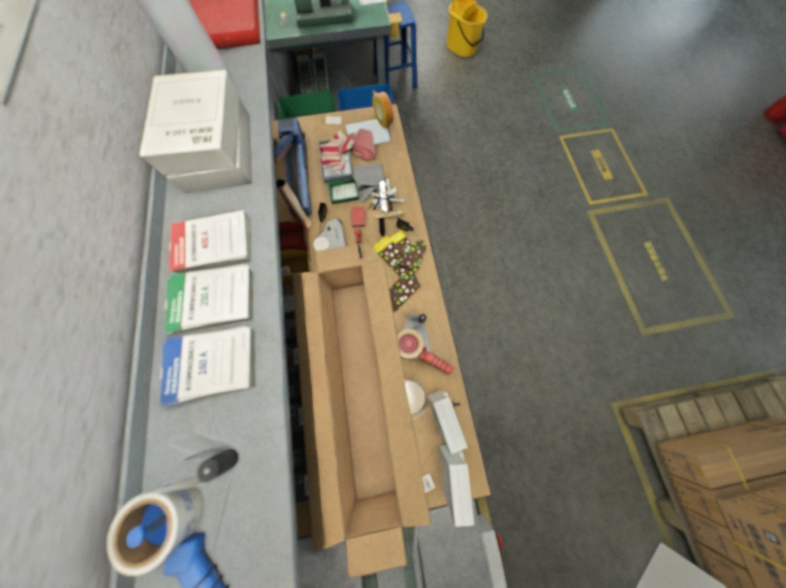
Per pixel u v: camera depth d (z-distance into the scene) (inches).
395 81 91.90
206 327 18.83
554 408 61.92
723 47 97.45
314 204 43.40
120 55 20.88
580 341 66.41
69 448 13.54
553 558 53.82
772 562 39.65
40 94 15.02
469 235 74.84
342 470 27.34
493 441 59.88
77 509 13.43
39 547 11.90
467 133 85.41
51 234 14.37
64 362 13.95
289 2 55.08
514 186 79.64
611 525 55.45
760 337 66.89
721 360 65.22
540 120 87.10
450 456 29.06
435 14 102.17
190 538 14.79
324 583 29.45
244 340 17.66
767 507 41.61
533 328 67.31
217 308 18.28
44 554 12.02
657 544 54.56
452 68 93.83
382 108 44.21
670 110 88.56
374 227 42.22
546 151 83.46
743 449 48.08
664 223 76.20
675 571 49.93
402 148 46.77
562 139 84.83
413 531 29.97
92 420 14.74
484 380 63.64
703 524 48.56
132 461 15.84
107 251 17.18
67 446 13.47
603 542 54.61
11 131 13.47
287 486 16.23
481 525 32.79
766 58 95.86
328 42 55.41
